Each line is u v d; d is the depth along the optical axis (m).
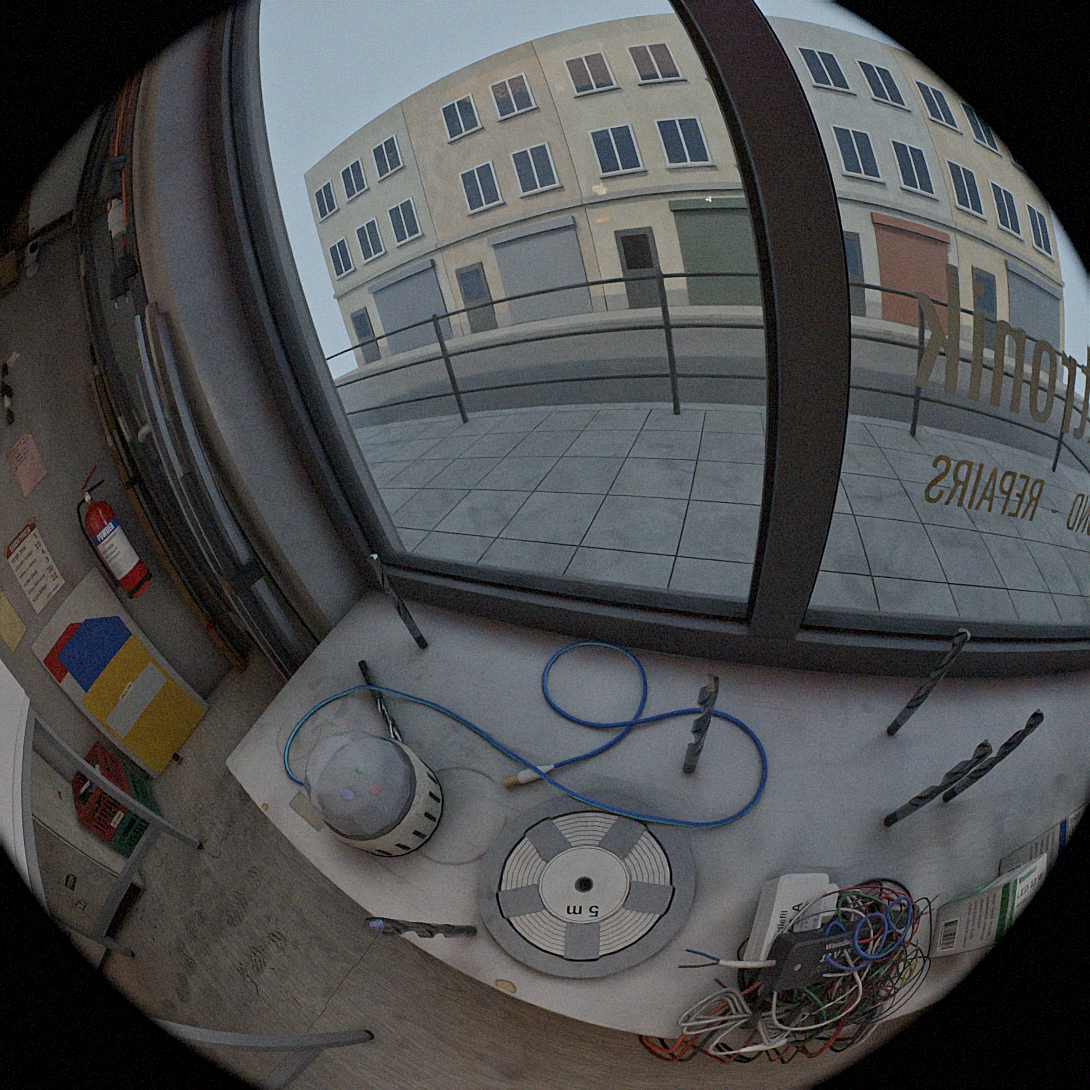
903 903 0.085
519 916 0.218
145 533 1.062
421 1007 0.384
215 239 0.291
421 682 0.468
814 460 0.232
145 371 0.307
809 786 0.251
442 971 0.479
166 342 0.310
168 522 1.043
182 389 0.353
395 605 0.465
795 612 0.314
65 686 0.616
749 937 0.149
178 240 0.241
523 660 0.467
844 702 0.301
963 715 0.208
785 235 0.152
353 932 0.556
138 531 1.030
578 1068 0.218
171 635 1.175
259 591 0.500
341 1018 0.309
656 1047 0.094
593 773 0.333
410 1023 0.336
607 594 0.444
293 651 0.600
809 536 0.267
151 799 0.798
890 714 0.264
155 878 0.516
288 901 0.607
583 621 0.451
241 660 1.433
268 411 0.450
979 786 0.137
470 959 0.192
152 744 0.949
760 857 0.217
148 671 1.011
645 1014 0.124
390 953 0.514
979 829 0.101
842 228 0.136
